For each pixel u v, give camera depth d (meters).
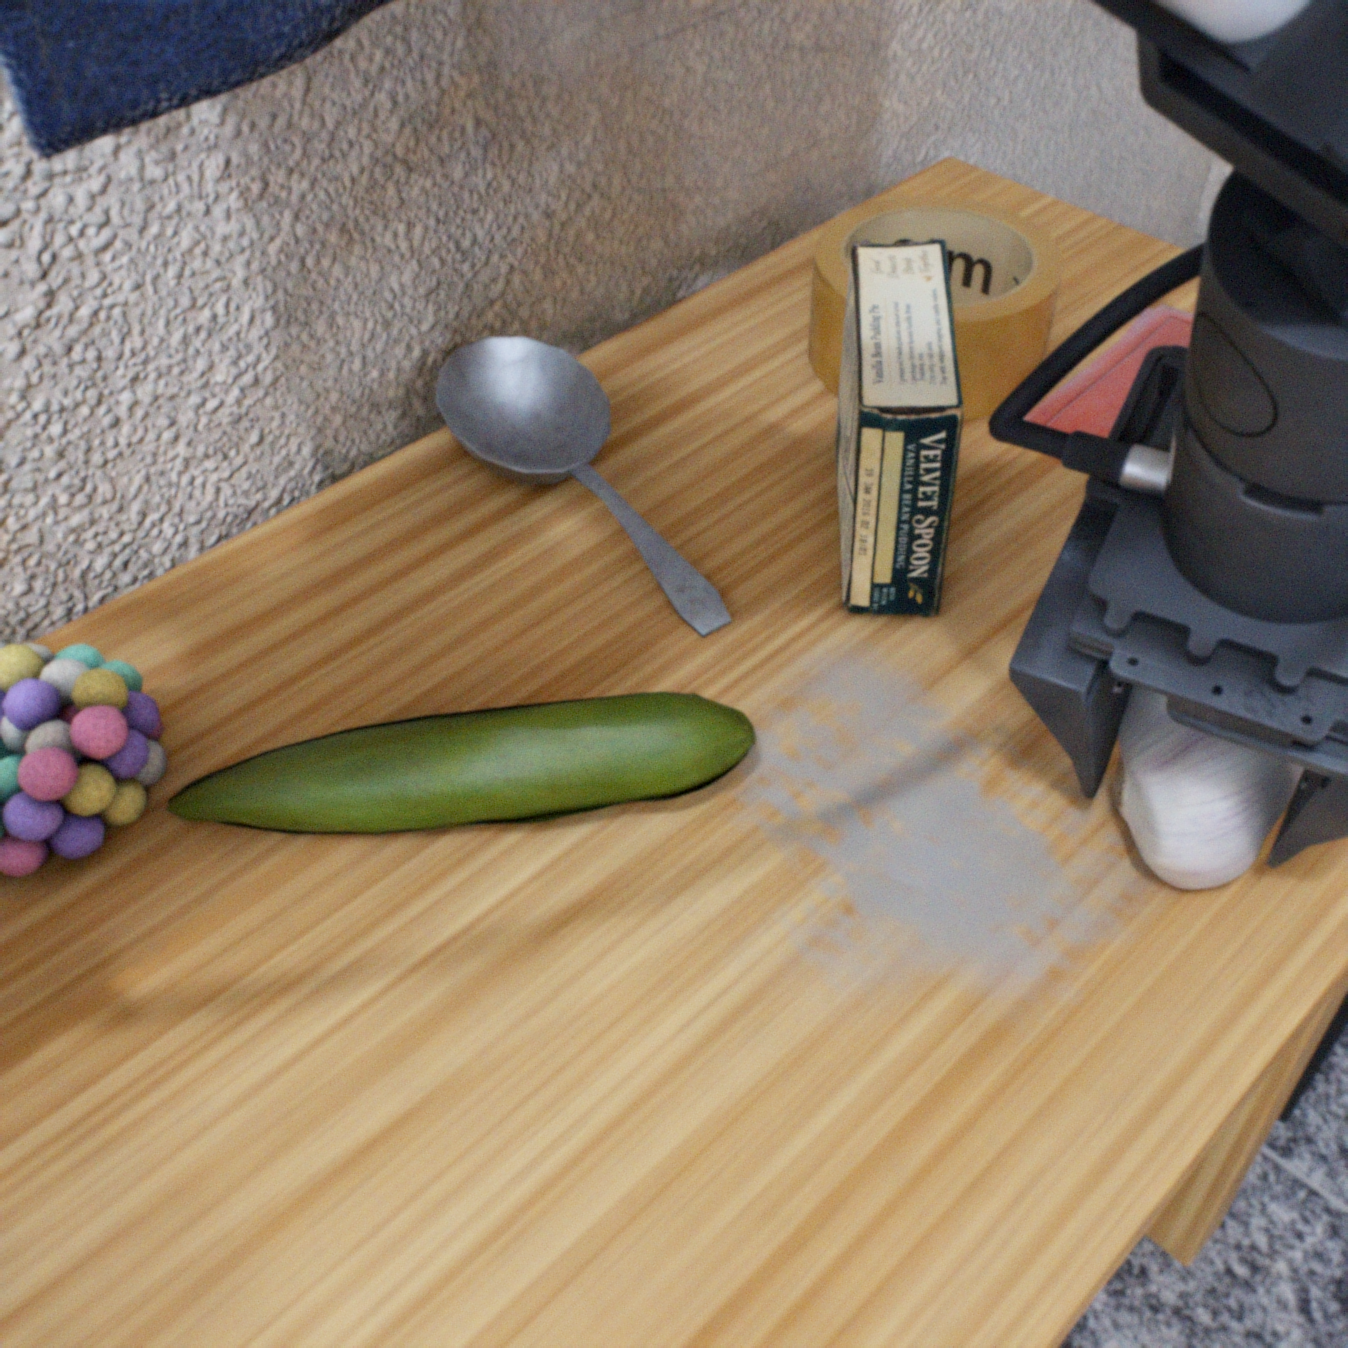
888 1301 0.358
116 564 0.550
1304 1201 1.069
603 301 0.670
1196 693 0.352
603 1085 0.398
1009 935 0.432
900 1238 0.369
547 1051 0.405
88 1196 0.376
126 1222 0.372
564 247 0.635
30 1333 0.353
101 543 0.540
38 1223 0.372
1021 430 0.374
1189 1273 1.031
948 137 0.807
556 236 0.628
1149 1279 1.028
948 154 0.815
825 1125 0.390
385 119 0.538
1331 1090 1.130
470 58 0.552
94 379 0.506
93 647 0.473
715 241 0.706
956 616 0.530
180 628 0.523
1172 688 0.353
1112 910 0.439
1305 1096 1.126
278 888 0.443
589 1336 0.352
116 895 0.441
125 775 0.443
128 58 0.355
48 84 0.343
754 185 0.707
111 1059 0.403
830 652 0.516
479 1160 0.383
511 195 0.599
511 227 0.607
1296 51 0.196
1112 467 0.366
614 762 0.435
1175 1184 0.385
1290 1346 0.999
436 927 0.433
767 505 0.574
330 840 0.456
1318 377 0.266
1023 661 0.383
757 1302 0.358
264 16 0.374
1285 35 0.197
